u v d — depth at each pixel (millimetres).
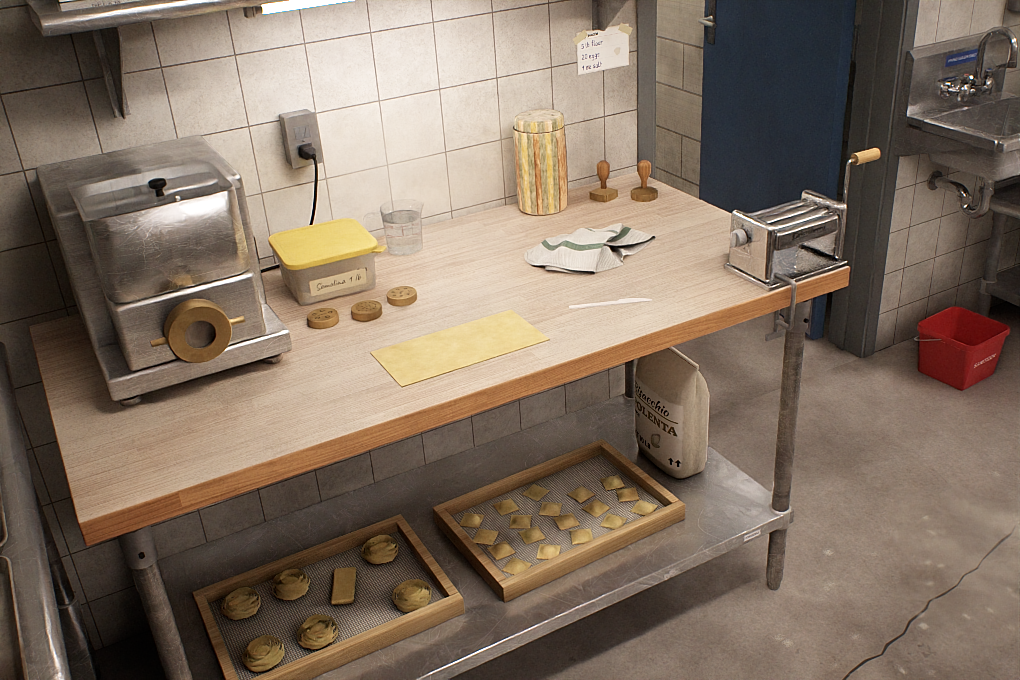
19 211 1963
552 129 2298
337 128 2211
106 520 1464
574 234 2174
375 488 2548
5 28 1826
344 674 2003
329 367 1807
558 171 2349
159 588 1616
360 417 1651
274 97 2116
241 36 2033
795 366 2165
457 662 2017
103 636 2443
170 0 1670
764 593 2480
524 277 2095
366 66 2186
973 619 2360
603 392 2929
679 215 2346
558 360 1777
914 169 3198
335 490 2604
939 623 2355
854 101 3150
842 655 2288
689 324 1884
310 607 2156
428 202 2396
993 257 3415
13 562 1377
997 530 2630
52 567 2178
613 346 1813
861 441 3021
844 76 3124
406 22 2190
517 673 2303
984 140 2806
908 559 2554
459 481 2552
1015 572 2488
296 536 2397
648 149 2639
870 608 2412
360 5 2126
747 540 2326
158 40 1960
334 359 1832
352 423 1637
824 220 1974
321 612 2141
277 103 2124
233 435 1627
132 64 1955
